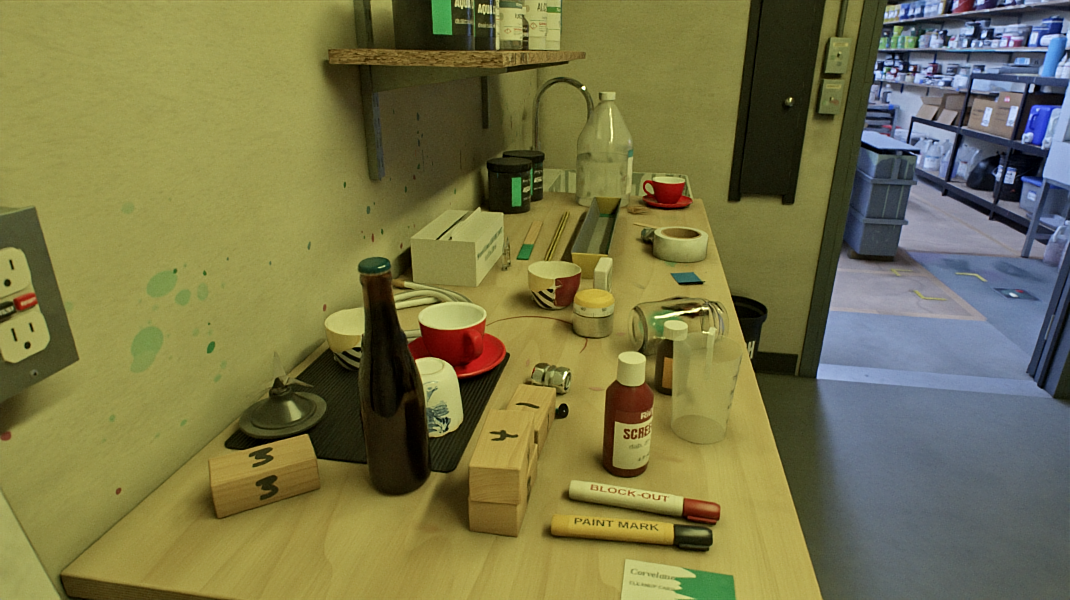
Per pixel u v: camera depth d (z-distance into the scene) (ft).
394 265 3.776
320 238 2.891
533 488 2.009
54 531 1.643
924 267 13.482
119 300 1.798
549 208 5.545
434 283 3.724
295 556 1.725
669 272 3.994
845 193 7.853
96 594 1.664
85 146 1.655
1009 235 16.016
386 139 3.537
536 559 1.730
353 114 3.126
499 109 6.092
